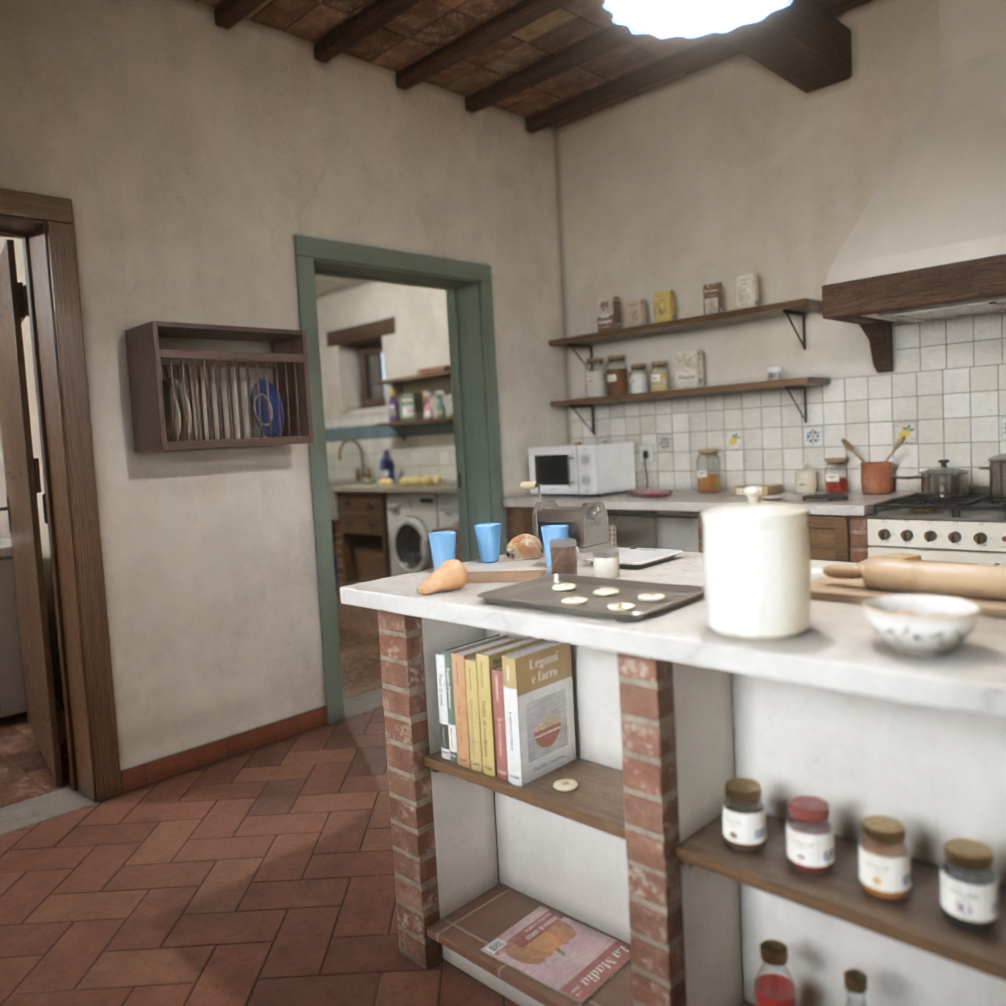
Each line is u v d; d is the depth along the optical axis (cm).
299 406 334.3
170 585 316.2
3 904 231.4
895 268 302.1
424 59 377.7
